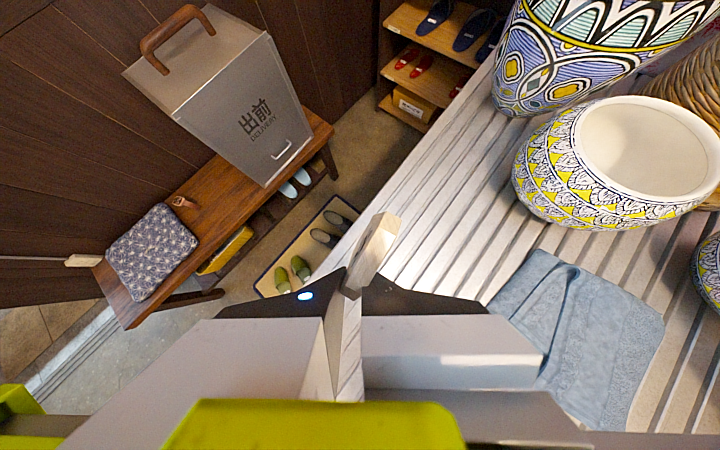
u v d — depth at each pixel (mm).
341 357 302
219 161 819
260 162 663
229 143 535
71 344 1106
